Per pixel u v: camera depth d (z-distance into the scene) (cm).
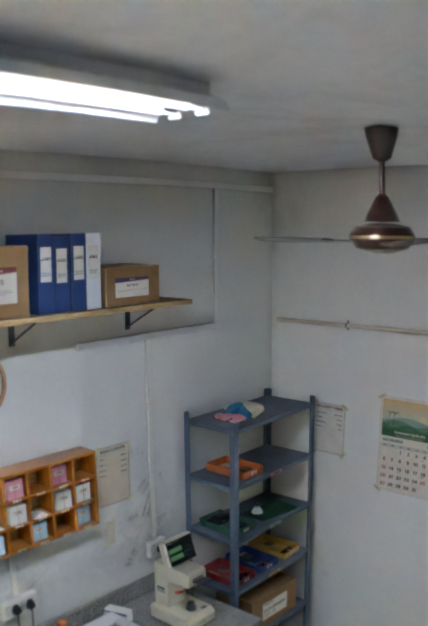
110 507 316.8
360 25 105.5
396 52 121.6
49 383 286.5
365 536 375.4
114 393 315.1
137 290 286.7
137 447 328.3
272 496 398.1
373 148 212.7
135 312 322.1
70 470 285.8
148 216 324.1
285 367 401.7
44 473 278.3
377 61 129.2
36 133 221.8
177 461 350.7
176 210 338.2
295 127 219.6
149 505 336.8
